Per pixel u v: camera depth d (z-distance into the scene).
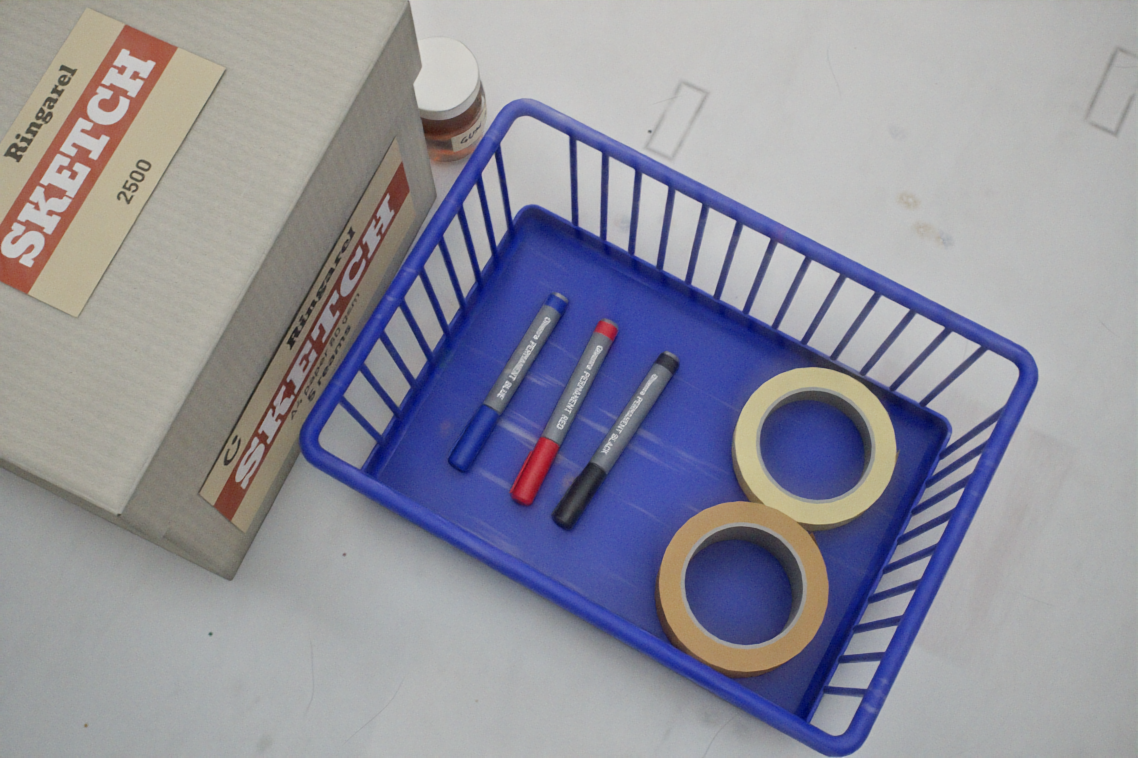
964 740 0.938
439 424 1.002
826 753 0.795
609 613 0.818
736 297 1.030
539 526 0.980
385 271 1.005
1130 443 0.995
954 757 0.935
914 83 1.079
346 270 0.919
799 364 1.011
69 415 0.736
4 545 0.983
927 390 1.008
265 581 0.974
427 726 0.944
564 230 1.036
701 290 1.005
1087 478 0.988
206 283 0.756
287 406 0.923
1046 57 1.084
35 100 0.788
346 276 0.924
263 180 0.774
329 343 0.951
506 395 0.993
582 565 0.972
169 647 0.961
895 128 1.068
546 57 1.088
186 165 0.777
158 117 0.784
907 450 0.992
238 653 0.960
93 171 0.775
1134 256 1.036
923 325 1.022
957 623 0.960
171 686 0.954
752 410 0.976
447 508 0.984
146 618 0.967
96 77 0.792
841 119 1.070
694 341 1.018
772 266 1.037
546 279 1.033
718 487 0.986
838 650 0.941
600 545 0.975
